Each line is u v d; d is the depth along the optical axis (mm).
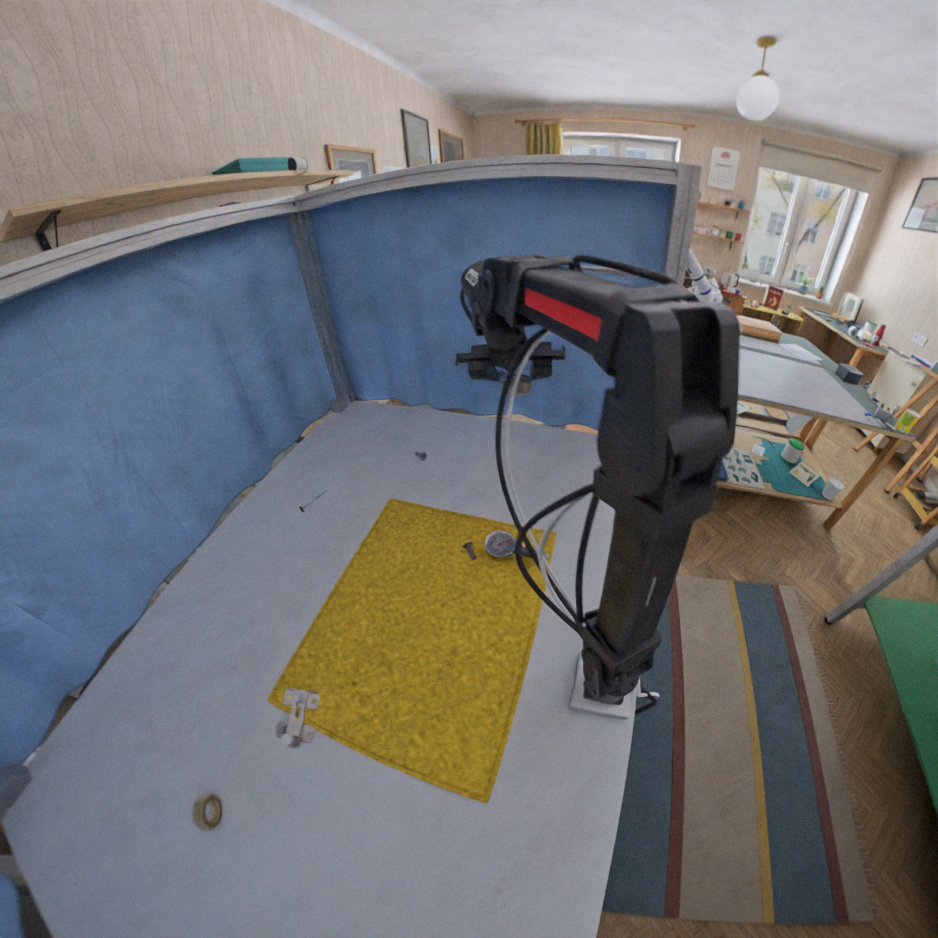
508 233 621
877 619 879
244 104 850
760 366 1491
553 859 254
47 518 335
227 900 204
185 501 590
